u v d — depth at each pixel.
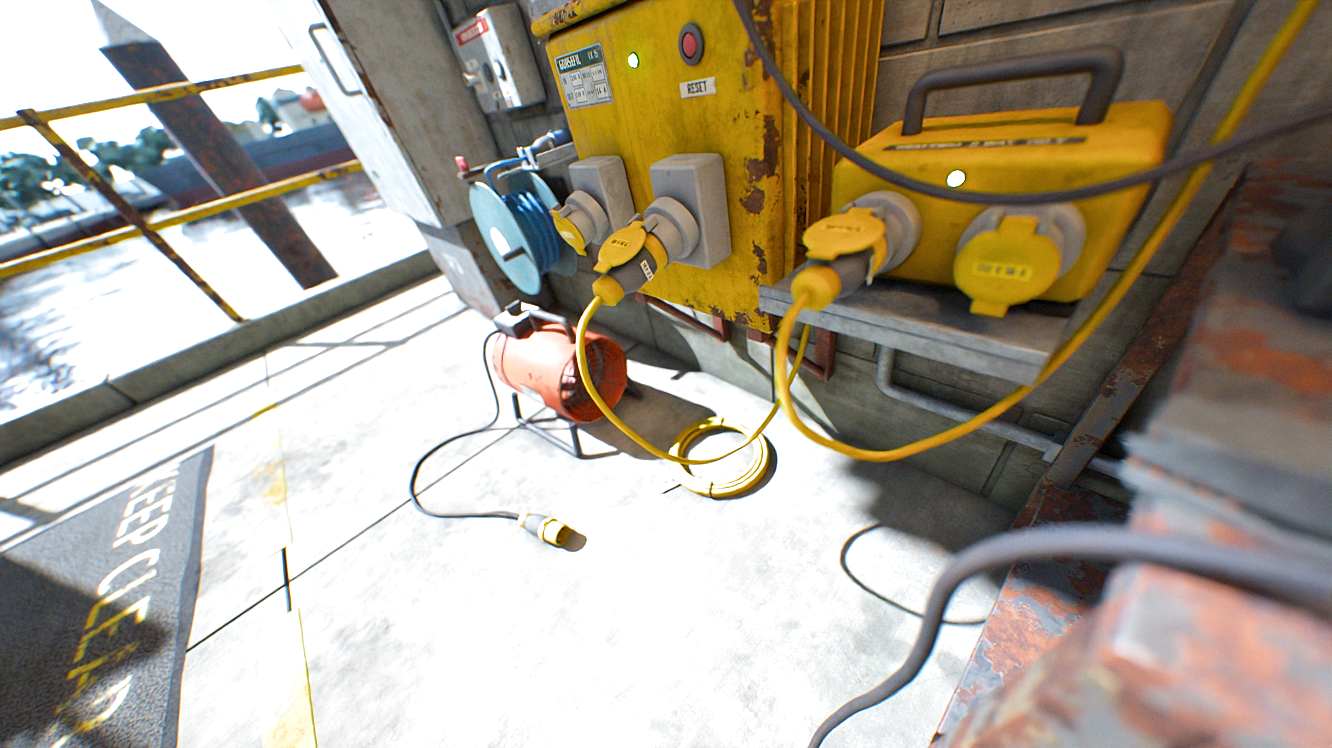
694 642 0.663
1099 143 0.266
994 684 0.436
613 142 0.554
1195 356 0.202
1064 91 0.404
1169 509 0.151
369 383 1.577
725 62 0.381
